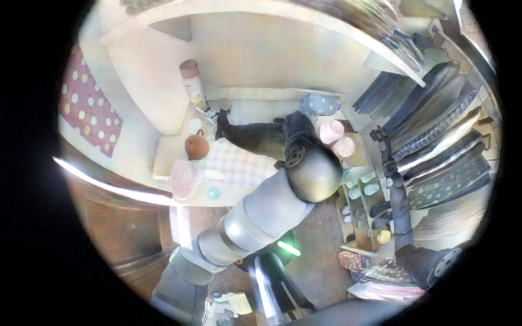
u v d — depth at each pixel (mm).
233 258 108
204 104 453
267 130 421
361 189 859
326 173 117
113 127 214
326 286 590
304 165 123
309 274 697
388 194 832
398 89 461
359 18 153
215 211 920
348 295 446
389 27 156
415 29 293
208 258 103
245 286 530
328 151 135
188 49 329
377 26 157
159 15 73
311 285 606
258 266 457
